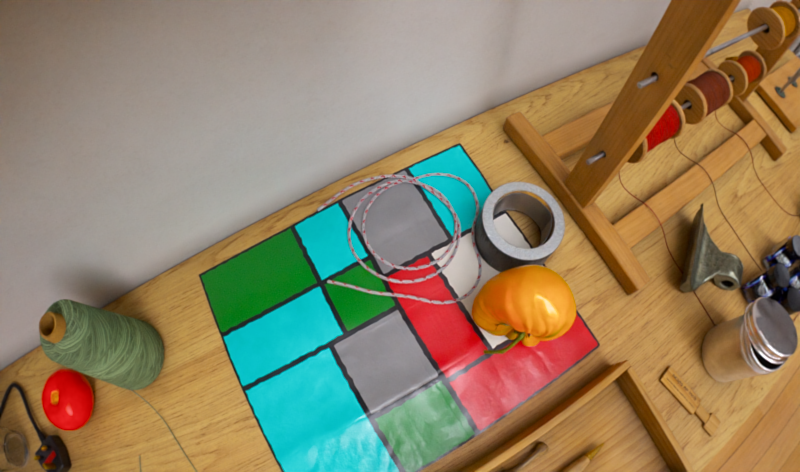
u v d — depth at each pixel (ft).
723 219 1.851
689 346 1.598
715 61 2.349
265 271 1.723
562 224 1.618
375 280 1.715
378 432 1.482
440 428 1.486
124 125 1.029
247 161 1.473
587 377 1.562
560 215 1.634
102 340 1.194
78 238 1.245
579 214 1.774
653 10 2.018
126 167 1.154
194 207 1.508
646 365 1.573
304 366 1.576
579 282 1.721
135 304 1.657
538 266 1.433
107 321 1.260
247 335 1.613
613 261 1.690
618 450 1.423
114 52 0.836
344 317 1.650
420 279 1.702
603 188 1.622
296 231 1.798
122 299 1.663
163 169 1.260
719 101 1.591
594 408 1.496
